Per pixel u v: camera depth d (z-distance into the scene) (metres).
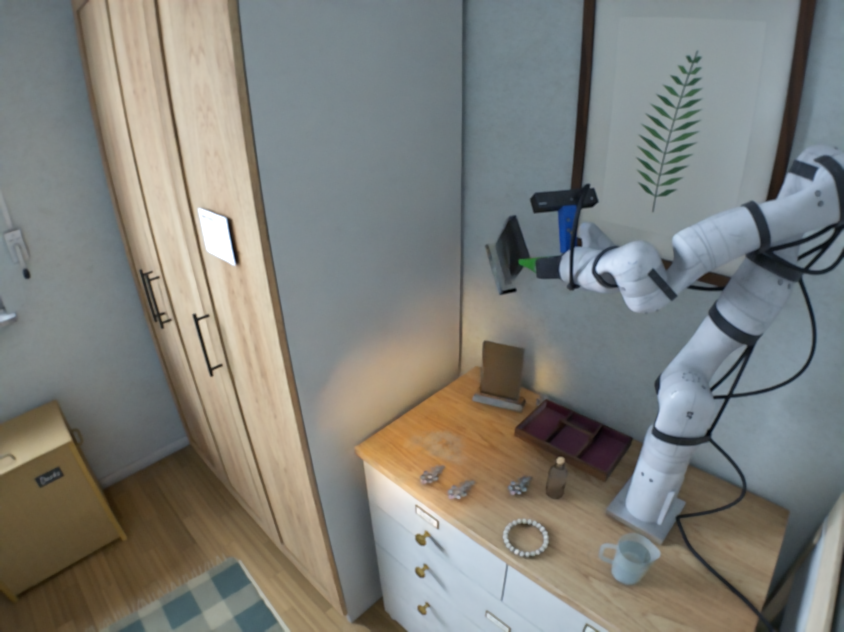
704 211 0.841
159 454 2.218
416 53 0.965
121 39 1.059
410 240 1.146
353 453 1.247
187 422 2.101
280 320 0.943
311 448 1.123
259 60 0.729
